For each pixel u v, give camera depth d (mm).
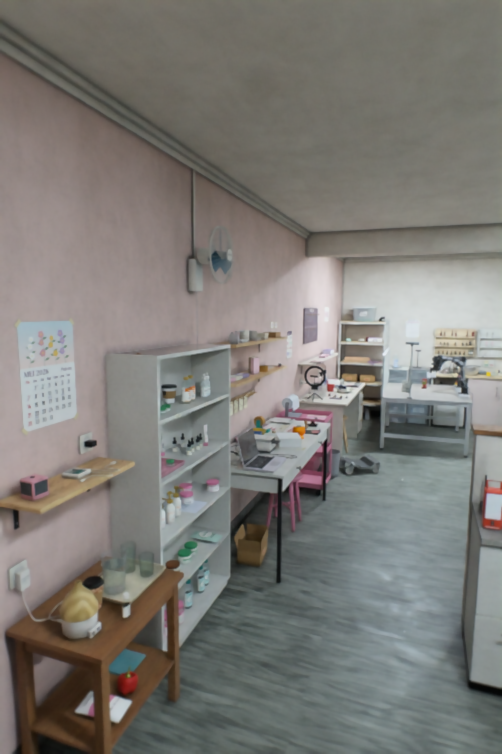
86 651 1692
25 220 1801
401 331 8188
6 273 1733
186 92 2108
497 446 2514
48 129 1884
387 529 4059
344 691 2319
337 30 1639
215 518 3189
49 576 2019
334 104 2220
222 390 3054
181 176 2889
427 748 2017
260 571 3389
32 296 1852
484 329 7737
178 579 2158
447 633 2744
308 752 1996
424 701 2262
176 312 2919
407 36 1672
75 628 1735
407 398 6239
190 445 2753
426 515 4346
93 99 2090
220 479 3139
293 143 2735
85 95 2041
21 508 1707
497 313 7654
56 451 2019
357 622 2836
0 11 1546
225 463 3112
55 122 1916
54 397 1989
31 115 1802
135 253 2482
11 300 1760
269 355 4704
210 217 3295
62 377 2027
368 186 3653
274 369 4204
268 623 2822
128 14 1558
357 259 8270
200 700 2260
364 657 2548
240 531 3620
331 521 4209
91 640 1748
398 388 7067
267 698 2274
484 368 7818
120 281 2374
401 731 2099
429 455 6184
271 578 3300
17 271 1779
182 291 2976
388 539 3880
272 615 2897
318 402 5680
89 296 2163
